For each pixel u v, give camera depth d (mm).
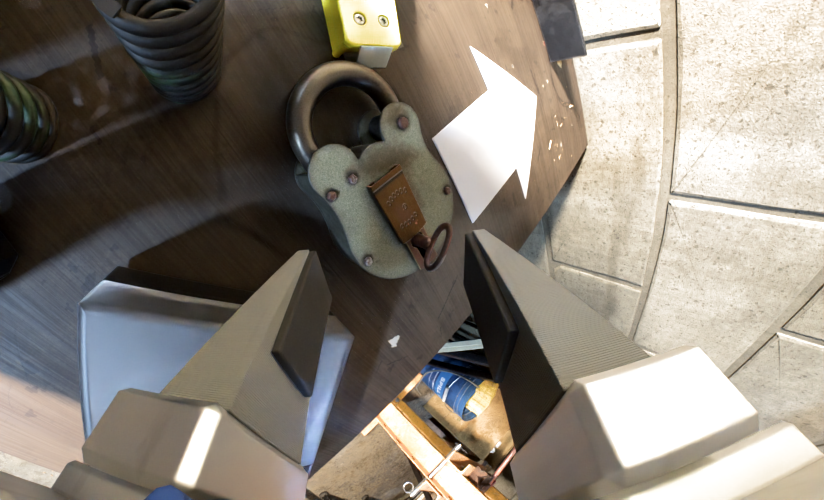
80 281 71
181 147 84
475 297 62
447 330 200
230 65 86
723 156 173
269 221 112
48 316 64
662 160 234
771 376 218
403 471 1752
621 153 271
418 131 117
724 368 286
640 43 177
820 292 140
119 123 69
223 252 103
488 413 1366
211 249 100
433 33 133
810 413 182
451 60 144
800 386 186
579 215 391
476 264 58
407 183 117
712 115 163
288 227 117
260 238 111
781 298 177
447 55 142
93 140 65
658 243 301
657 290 339
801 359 176
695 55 146
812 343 162
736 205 186
